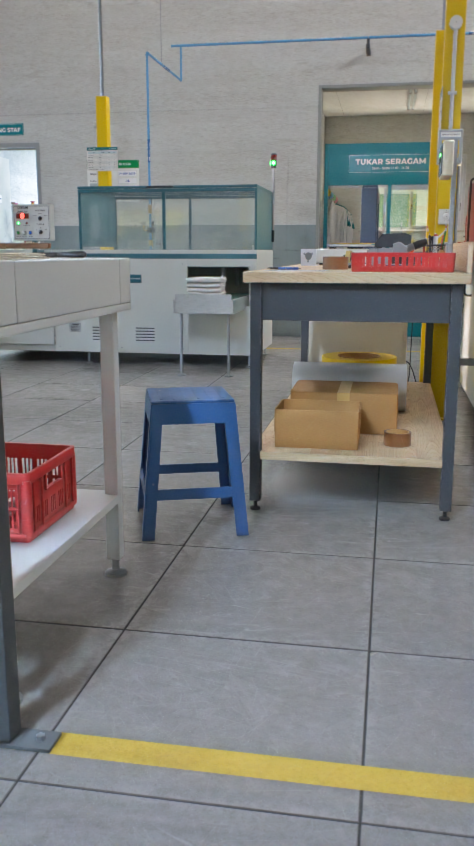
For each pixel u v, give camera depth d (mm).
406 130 12668
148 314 6632
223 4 8450
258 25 8430
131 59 8728
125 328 6691
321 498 3099
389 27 8211
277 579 2332
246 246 8908
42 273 1670
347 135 12839
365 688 1752
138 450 3840
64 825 1332
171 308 6588
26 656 1887
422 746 1547
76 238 9234
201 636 1990
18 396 5262
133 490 3198
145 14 8609
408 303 2720
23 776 1455
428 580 2328
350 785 1432
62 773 1464
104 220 7123
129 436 4131
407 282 2669
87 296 1924
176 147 8830
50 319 1719
